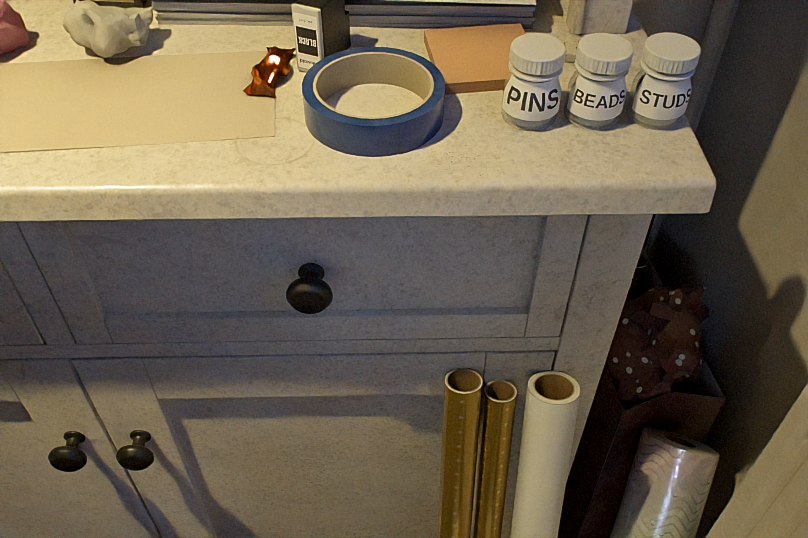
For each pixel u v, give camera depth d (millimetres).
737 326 910
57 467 709
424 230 557
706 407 874
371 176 473
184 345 635
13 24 564
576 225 546
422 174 474
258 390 683
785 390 801
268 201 471
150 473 784
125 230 549
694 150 494
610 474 956
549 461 668
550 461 668
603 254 567
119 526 869
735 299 914
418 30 599
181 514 852
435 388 688
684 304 890
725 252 940
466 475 696
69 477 802
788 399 795
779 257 809
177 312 615
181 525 871
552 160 485
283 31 596
